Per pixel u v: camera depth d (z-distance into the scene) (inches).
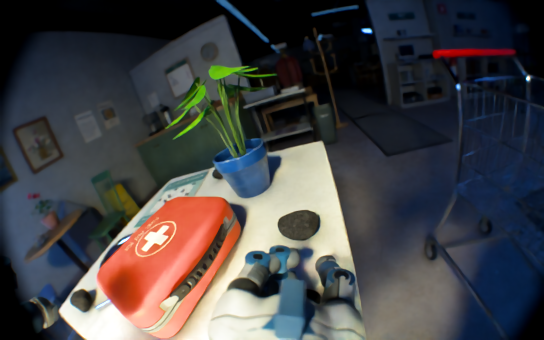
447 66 15.89
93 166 73.09
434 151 62.75
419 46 107.67
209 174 27.04
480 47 92.93
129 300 6.23
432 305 22.89
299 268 9.80
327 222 12.30
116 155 88.97
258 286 5.26
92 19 64.41
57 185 52.10
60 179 53.97
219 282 10.20
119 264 8.68
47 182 47.37
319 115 92.18
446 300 22.25
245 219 15.23
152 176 112.91
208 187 23.06
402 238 38.19
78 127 65.31
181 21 133.42
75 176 62.07
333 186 15.63
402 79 111.06
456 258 27.70
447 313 20.29
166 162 106.15
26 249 32.29
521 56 90.92
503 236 13.14
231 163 15.42
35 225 38.65
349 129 110.41
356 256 39.02
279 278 6.95
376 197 53.55
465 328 16.51
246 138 94.56
